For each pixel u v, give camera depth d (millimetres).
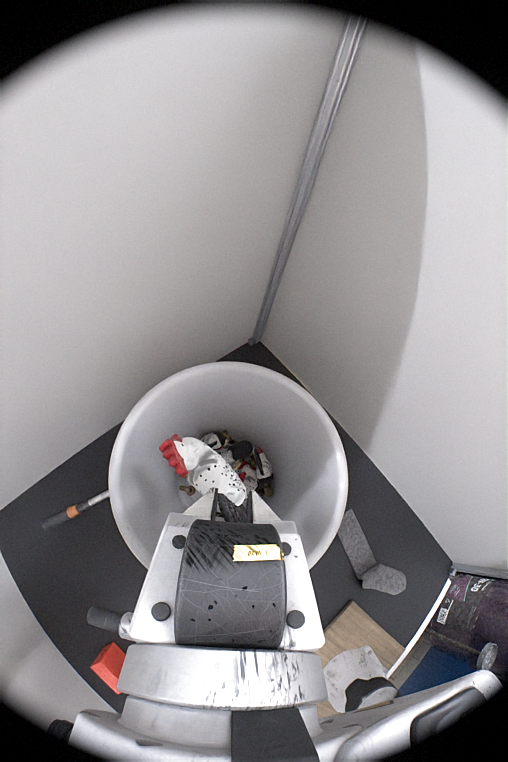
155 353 406
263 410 372
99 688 199
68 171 106
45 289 173
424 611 358
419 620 346
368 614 362
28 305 169
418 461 413
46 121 62
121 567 359
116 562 362
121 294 254
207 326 457
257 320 591
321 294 404
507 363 189
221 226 270
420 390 337
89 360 296
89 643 256
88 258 185
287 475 395
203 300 382
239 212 266
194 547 54
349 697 185
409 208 194
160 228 216
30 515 358
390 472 511
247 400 363
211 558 51
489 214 124
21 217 107
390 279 280
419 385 334
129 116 96
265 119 155
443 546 443
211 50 67
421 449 393
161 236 226
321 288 395
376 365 393
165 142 134
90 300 227
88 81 54
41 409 282
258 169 217
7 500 343
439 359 280
